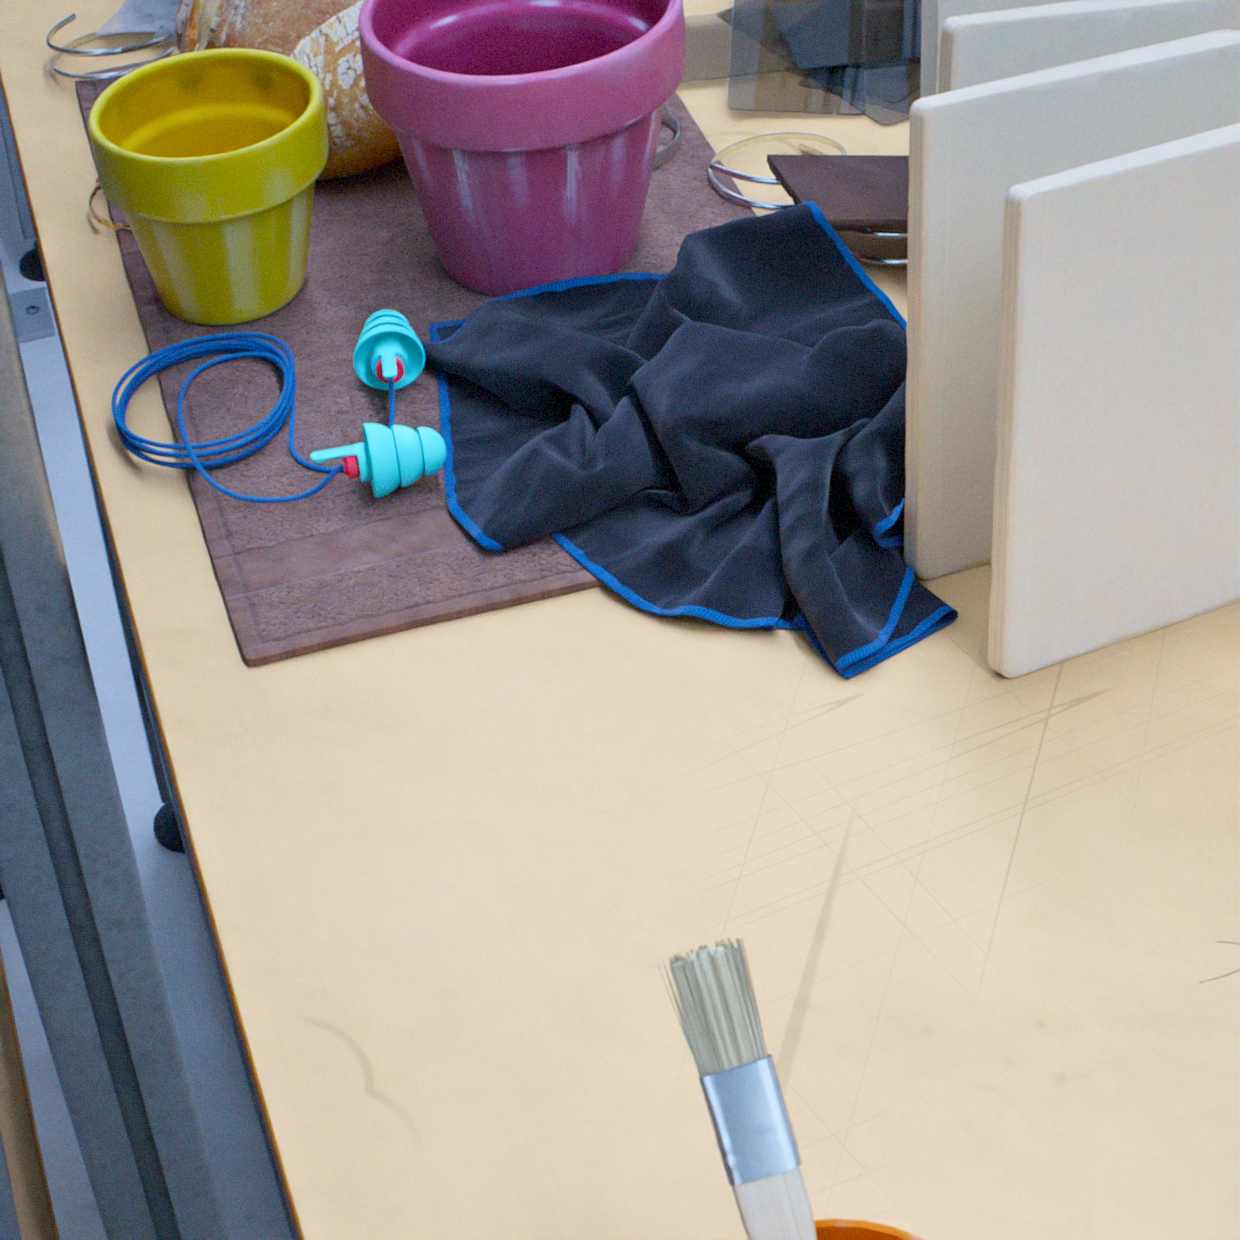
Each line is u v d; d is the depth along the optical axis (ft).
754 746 3.422
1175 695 3.492
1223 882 3.260
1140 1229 2.901
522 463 3.675
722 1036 2.414
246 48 4.213
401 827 3.320
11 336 3.359
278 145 3.829
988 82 3.343
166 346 4.020
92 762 3.844
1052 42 3.331
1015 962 3.169
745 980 2.416
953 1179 2.948
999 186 3.274
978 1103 3.022
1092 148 3.294
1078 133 3.271
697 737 3.433
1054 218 3.060
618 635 3.569
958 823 3.328
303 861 3.279
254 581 3.628
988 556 3.665
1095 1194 2.934
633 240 4.132
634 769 3.392
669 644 3.557
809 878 3.262
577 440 3.747
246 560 3.659
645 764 3.398
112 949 4.086
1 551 3.627
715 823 3.326
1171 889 3.252
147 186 3.821
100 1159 4.367
